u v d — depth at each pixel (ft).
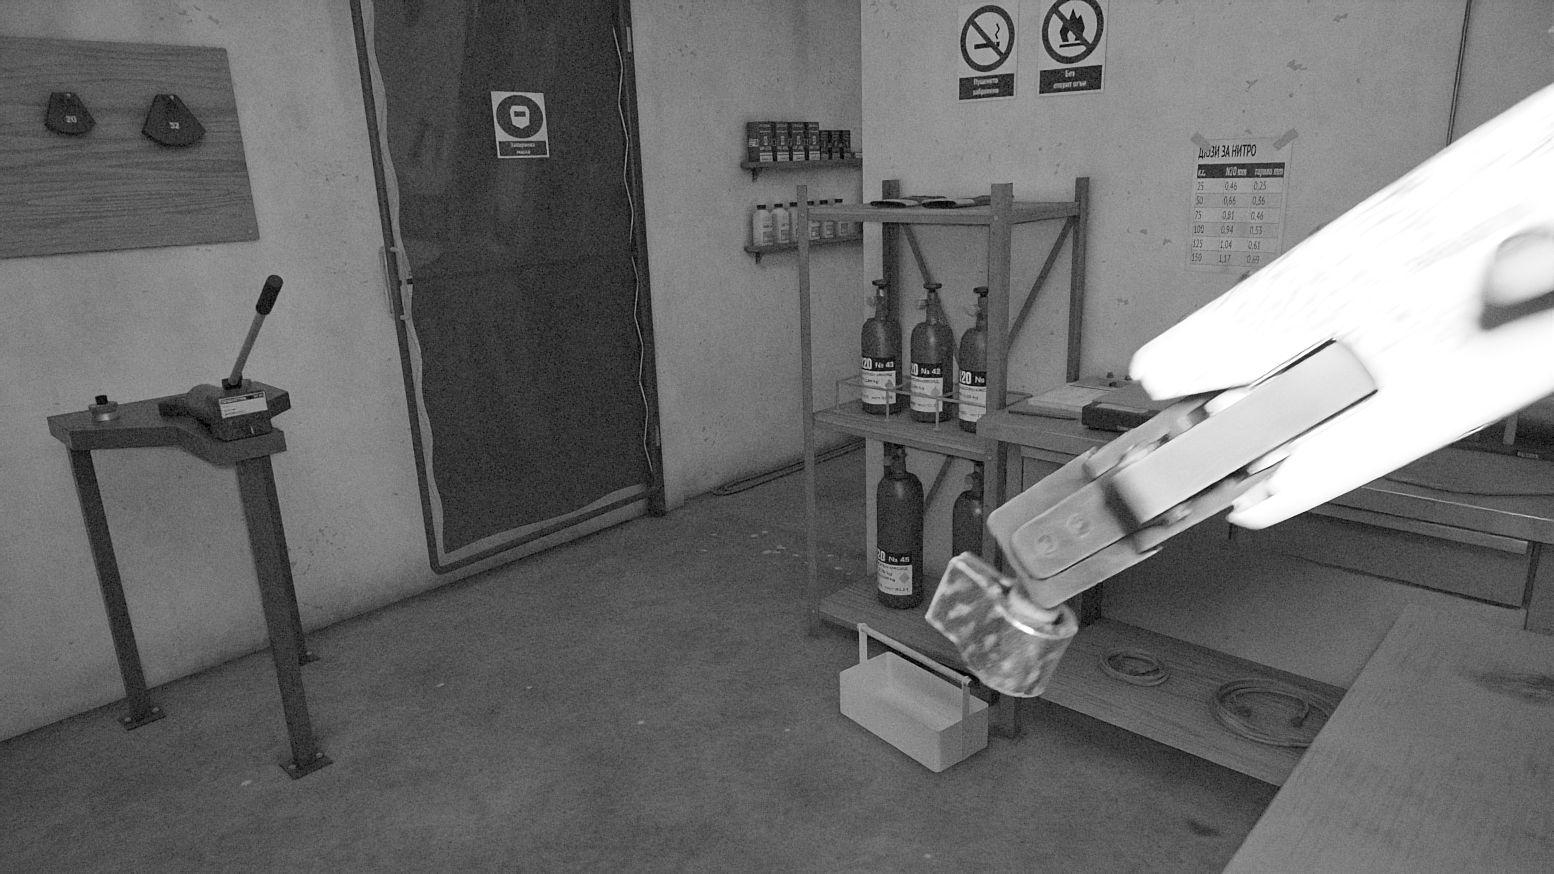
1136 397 6.893
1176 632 8.393
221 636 9.361
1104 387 7.747
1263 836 2.239
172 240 8.496
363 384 9.973
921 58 8.845
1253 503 0.710
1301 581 7.587
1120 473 0.697
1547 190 0.543
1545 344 0.559
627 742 7.892
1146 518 0.692
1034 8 8.025
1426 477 5.560
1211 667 7.707
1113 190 7.913
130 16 8.051
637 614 10.134
